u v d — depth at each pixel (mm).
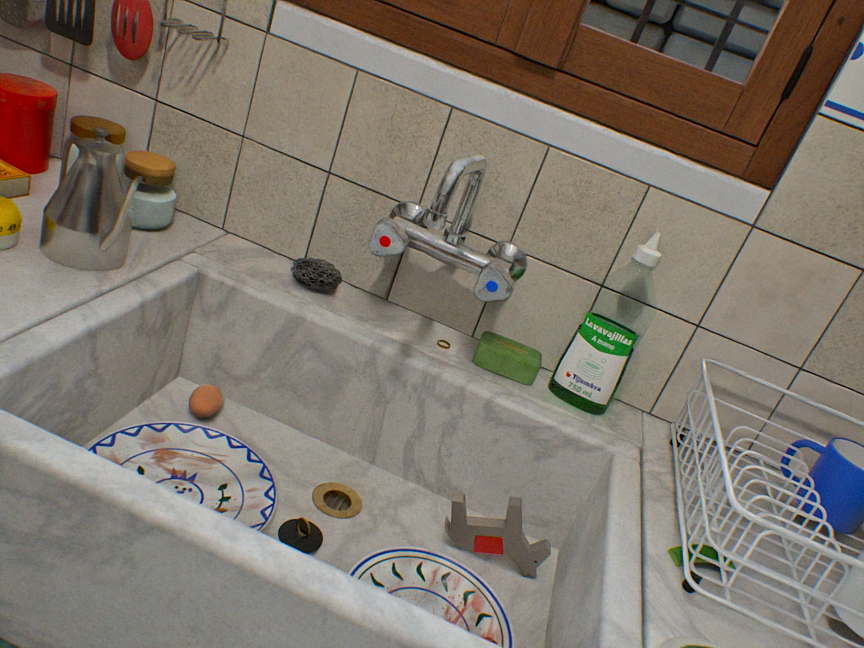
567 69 961
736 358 1024
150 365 994
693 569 747
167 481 897
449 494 1052
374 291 1129
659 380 1063
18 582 679
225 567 607
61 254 900
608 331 973
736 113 929
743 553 849
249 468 952
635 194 982
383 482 1040
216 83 1077
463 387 987
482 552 957
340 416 1052
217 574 612
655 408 1080
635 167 982
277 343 1037
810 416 1026
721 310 1007
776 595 799
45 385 778
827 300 968
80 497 621
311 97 1048
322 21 1019
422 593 871
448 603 868
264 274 1071
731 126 935
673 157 967
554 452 986
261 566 602
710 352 1031
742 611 718
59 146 1179
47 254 908
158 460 924
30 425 654
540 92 979
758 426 1050
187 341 1074
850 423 1016
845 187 916
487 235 1053
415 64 1007
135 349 935
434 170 1039
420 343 1043
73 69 1127
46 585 671
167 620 647
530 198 1019
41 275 872
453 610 863
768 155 936
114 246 923
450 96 1010
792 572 813
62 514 634
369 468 1057
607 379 994
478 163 874
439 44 990
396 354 998
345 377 1028
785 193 936
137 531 618
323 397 1049
